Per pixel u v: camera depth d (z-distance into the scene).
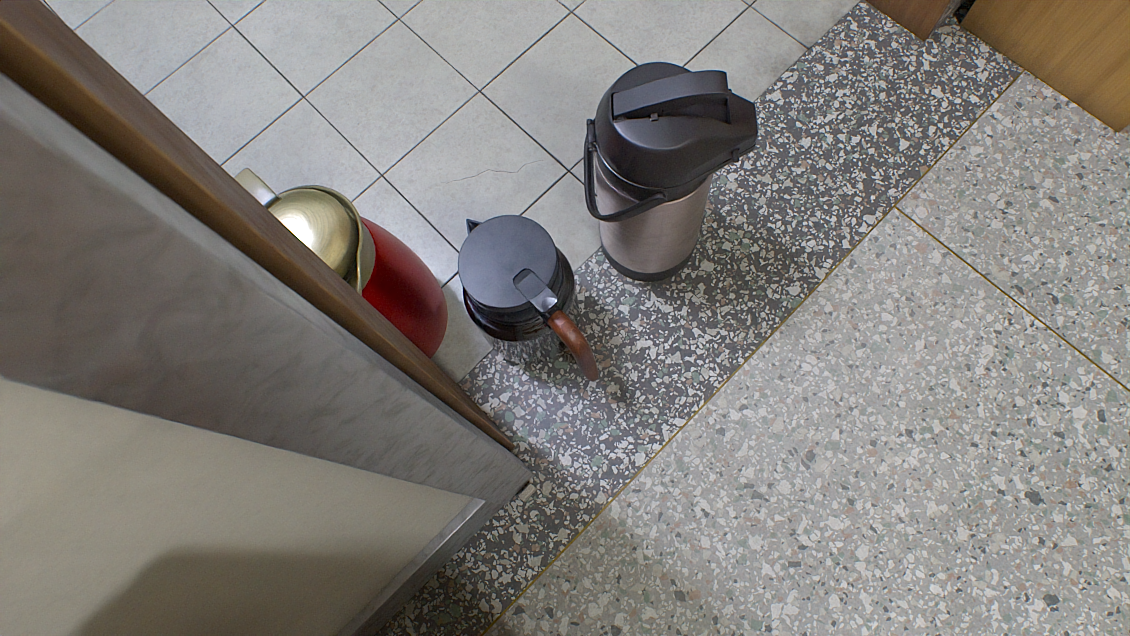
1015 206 0.966
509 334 0.810
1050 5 0.931
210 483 0.302
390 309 0.787
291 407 0.282
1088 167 0.976
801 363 0.920
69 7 1.174
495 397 0.931
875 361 0.914
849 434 0.889
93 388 0.190
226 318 0.212
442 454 0.499
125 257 0.167
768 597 0.839
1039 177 0.976
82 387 0.187
